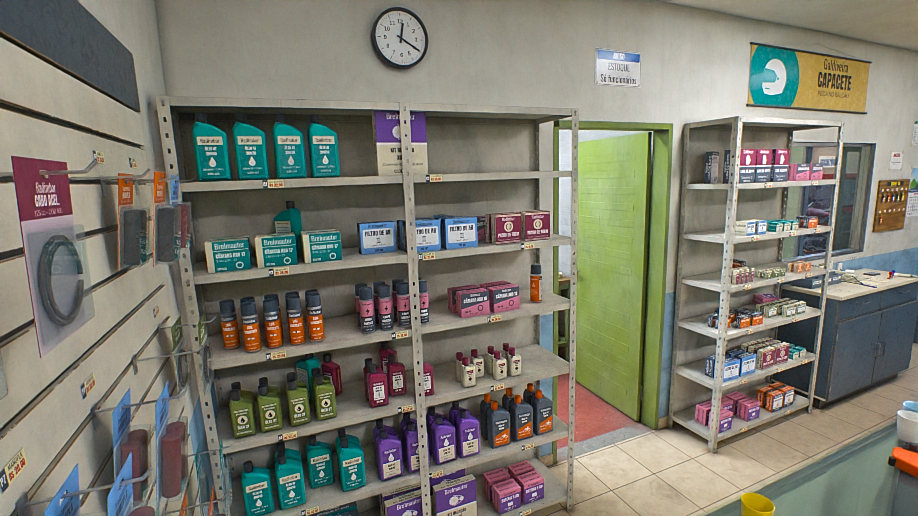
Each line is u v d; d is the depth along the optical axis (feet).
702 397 10.599
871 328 10.709
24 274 1.926
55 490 1.965
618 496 8.078
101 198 2.921
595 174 11.032
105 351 2.718
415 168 5.875
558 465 9.041
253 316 5.373
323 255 5.584
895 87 12.045
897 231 13.237
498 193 7.596
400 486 6.399
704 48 8.999
